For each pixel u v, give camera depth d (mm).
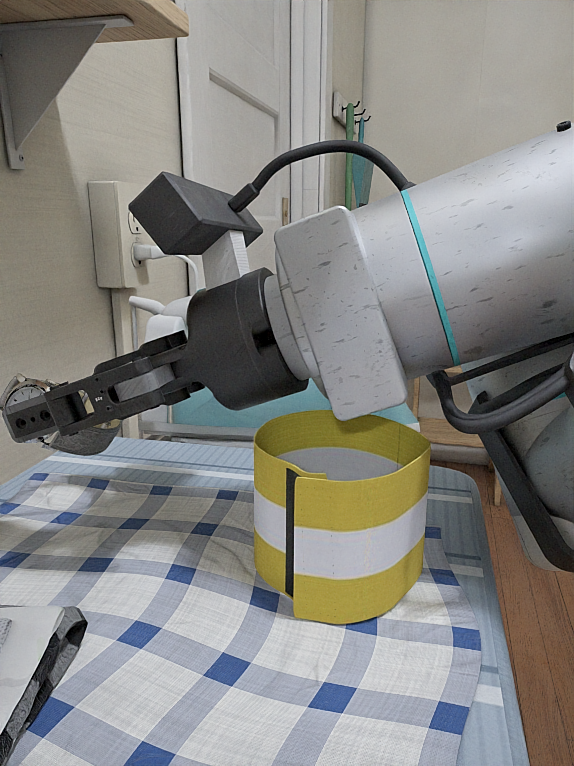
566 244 258
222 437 563
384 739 227
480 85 2338
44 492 430
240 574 331
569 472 289
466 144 2402
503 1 2252
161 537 371
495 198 267
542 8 2227
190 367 317
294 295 271
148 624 291
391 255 277
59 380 626
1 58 515
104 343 704
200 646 276
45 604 307
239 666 264
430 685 253
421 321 280
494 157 285
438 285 272
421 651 273
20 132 531
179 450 513
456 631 286
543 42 2252
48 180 590
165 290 848
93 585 322
